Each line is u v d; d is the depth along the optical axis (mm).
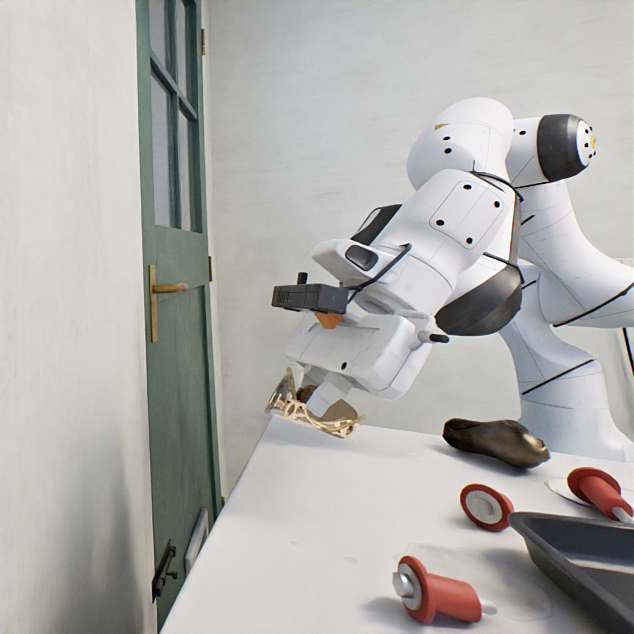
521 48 1764
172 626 386
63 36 733
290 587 427
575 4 1730
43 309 637
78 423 722
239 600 411
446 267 583
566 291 1010
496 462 677
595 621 409
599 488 558
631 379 1657
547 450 632
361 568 453
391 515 539
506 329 1086
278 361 1952
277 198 1973
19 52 610
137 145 1064
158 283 1178
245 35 2036
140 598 943
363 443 727
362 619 396
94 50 848
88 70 818
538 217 986
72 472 698
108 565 807
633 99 1679
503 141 811
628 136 1678
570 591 423
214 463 1751
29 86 629
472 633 389
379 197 1866
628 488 622
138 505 959
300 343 670
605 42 1704
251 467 646
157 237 1188
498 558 476
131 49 1050
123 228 952
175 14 1503
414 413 1814
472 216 589
